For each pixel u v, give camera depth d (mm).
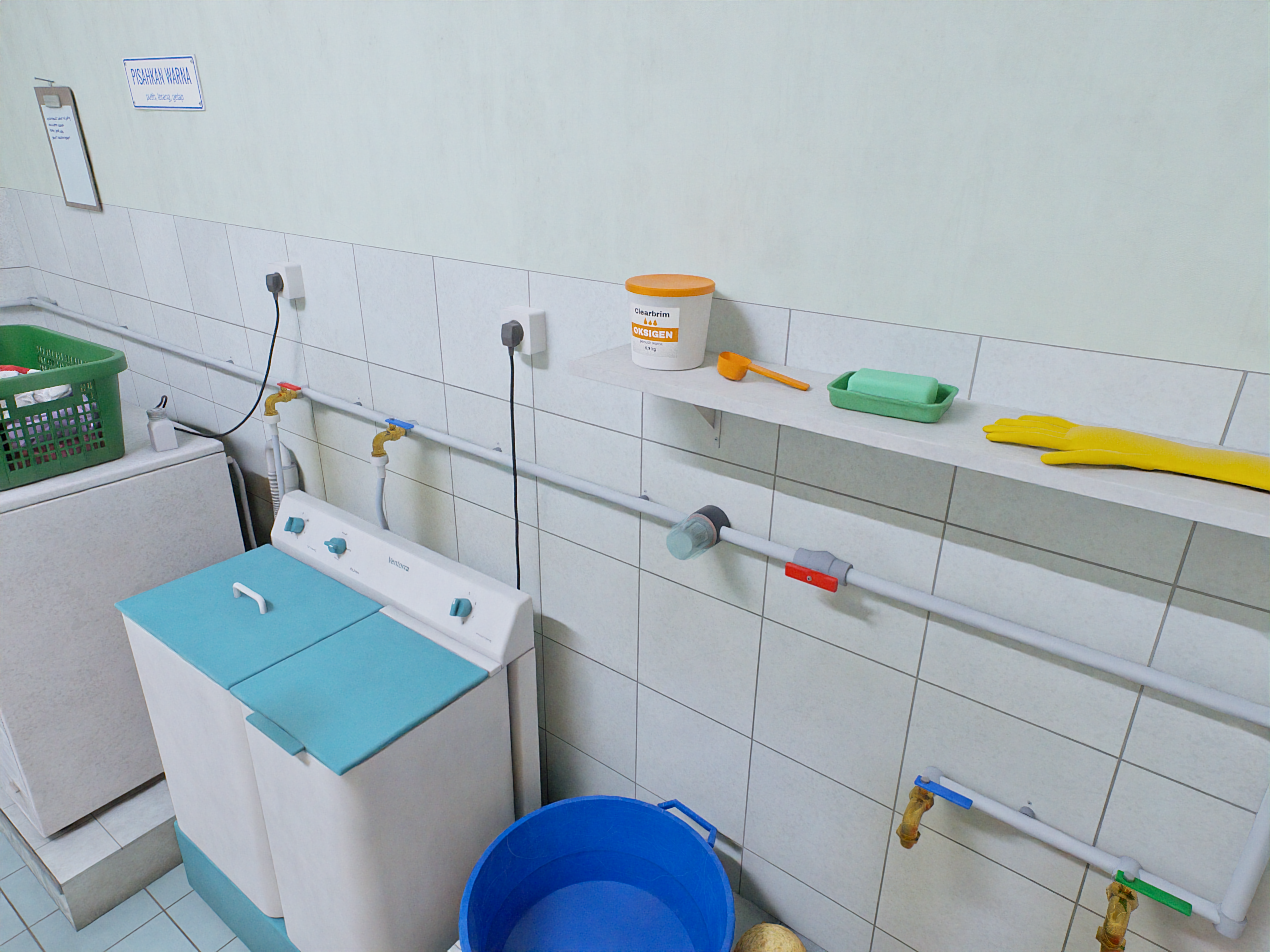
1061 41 833
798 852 1414
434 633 1570
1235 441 846
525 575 1651
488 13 1265
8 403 1662
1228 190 790
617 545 1456
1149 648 959
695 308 1069
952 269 960
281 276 1795
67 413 1757
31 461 1734
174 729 1675
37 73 2283
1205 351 838
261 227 1849
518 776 1640
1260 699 907
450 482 1711
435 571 1603
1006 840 1155
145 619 1615
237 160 1822
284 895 1565
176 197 2040
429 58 1371
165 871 2031
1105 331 885
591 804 1493
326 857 1372
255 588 1723
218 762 1568
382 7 1401
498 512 1641
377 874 1363
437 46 1351
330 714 1351
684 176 1140
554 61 1217
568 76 1209
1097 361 898
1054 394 934
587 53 1177
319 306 1806
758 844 1470
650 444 1333
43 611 1781
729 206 1112
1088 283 881
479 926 1327
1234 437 846
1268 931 981
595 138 1213
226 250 1975
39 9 2155
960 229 941
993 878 1188
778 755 1372
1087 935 1125
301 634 1568
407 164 1485
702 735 1473
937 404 894
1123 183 836
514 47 1254
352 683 1425
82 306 2624
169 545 1957
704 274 1169
